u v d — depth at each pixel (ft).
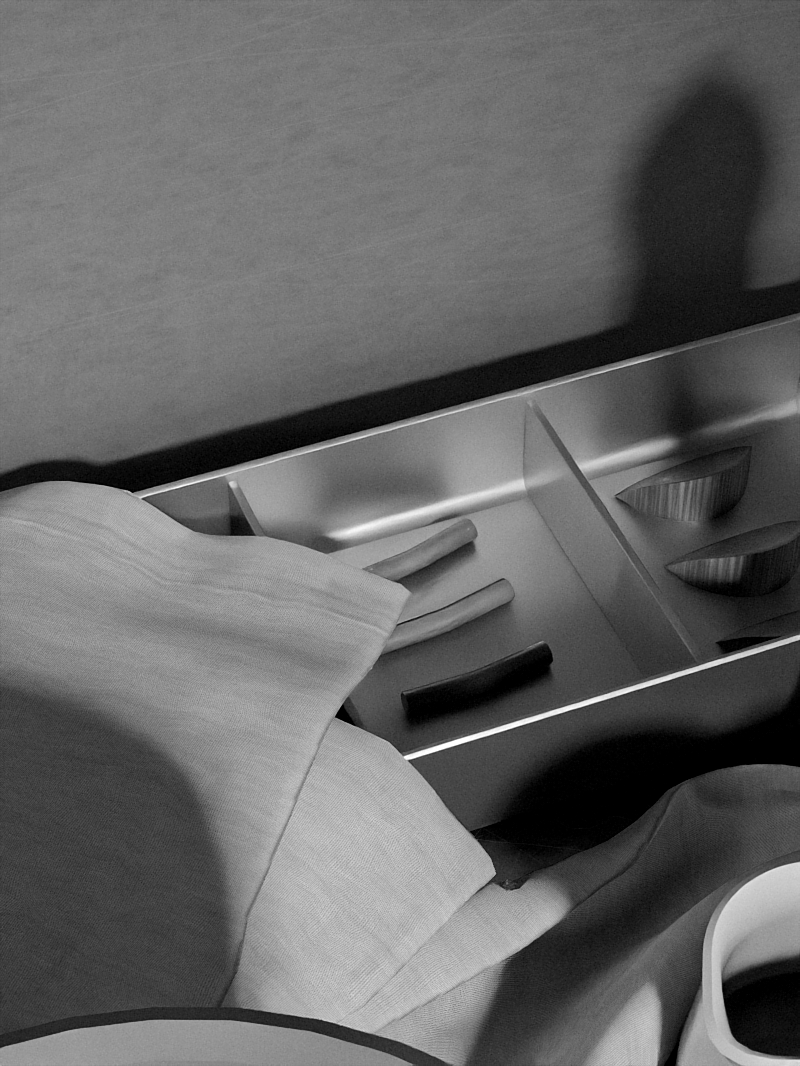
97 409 2.758
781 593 2.767
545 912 2.391
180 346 2.744
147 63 2.497
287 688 2.439
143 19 2.463
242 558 2.618
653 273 2.936
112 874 2.303
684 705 2.540
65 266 2.619
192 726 2.406
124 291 2.668
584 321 2.944
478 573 2.788
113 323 2.690
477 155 2.726
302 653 2.504
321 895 2.344
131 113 2.528
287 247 2.711
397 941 2.342
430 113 2.667
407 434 2.764
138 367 2.741
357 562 2.799
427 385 2.917
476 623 2.737
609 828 2.562
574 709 2.479
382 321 2.829
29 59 2.445
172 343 2.737
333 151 2.651
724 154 2.858
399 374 2.890
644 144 2.804
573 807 2.581
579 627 2.733
